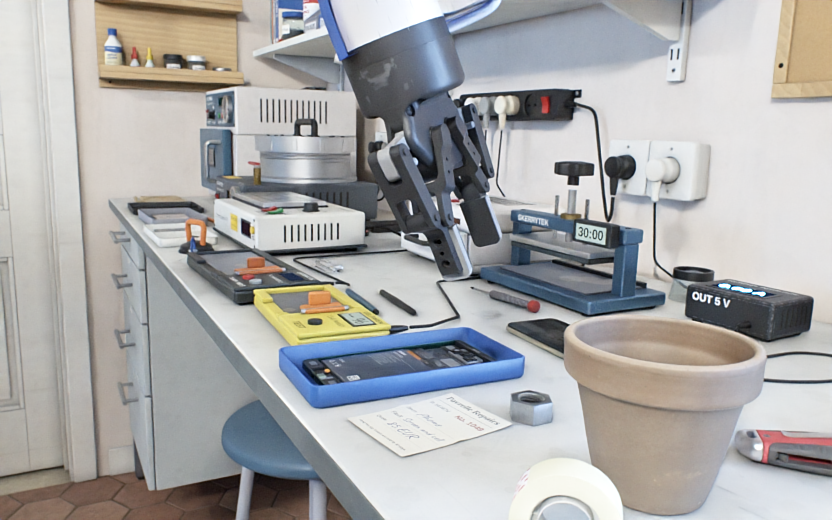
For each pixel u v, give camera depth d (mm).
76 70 1958
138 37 2005
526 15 1274
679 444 381
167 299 1698
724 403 367
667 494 395
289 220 1176
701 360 449
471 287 963
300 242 1192
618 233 838
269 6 2170
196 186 2162
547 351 705
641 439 387
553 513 405
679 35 1009
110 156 2036
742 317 768
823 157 847
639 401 372
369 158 436
